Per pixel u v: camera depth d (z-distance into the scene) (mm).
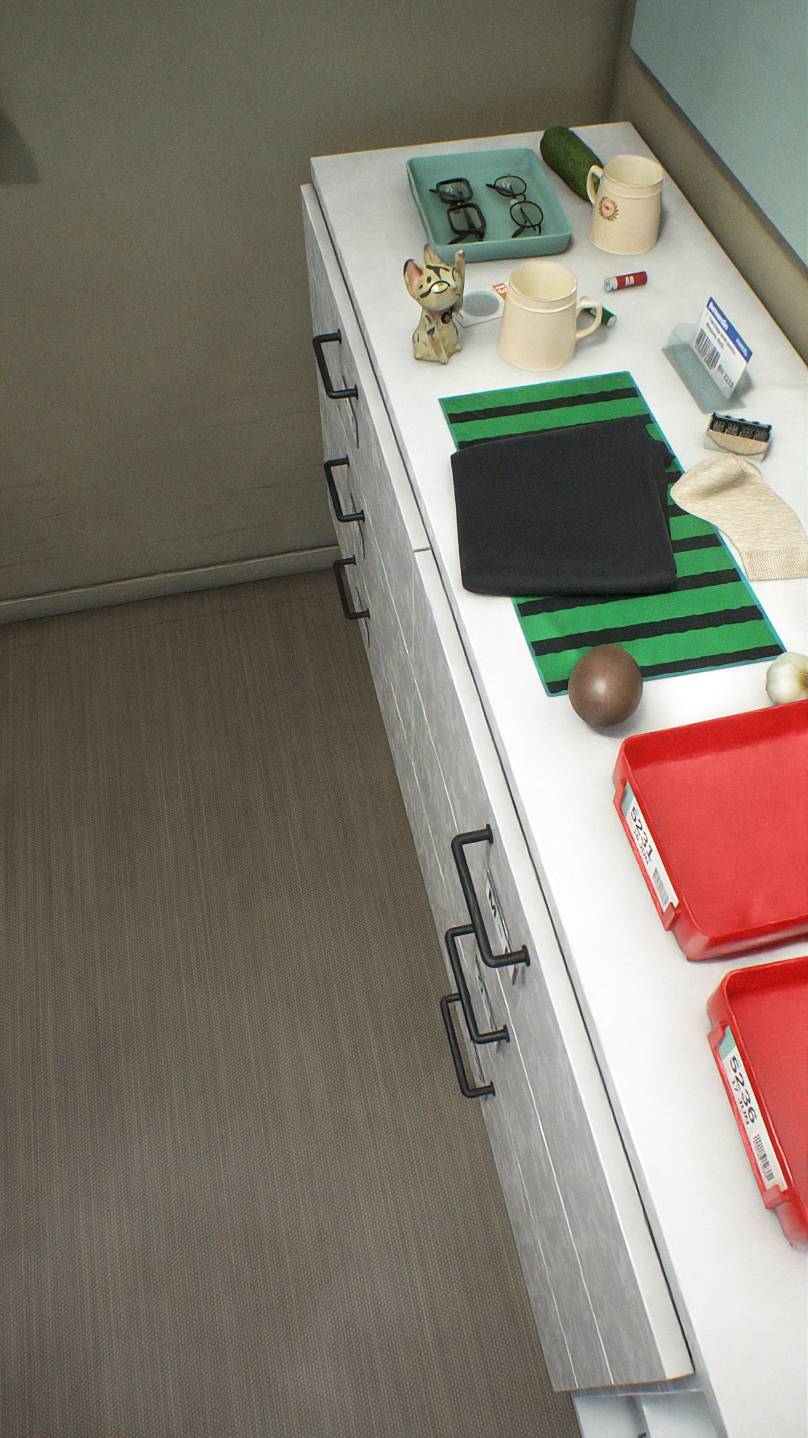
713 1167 651
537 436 1011
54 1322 1376
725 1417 574
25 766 1884
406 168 1352
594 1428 1077
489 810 852
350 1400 1323
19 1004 1630
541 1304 1072
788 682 825
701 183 1268
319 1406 1320
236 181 1466
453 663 920
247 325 1661
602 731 841
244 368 1726
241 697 1968
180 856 1777
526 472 987
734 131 1128
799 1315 602
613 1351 751
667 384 1092
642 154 1370
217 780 1864
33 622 2079
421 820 1345
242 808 1830
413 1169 1486
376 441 1112
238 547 2062
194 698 1968
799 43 979
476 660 885
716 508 982
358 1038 1596
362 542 1415
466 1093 1128
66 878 1755
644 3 1274
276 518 2020
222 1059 1579
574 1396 1086
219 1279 1406
